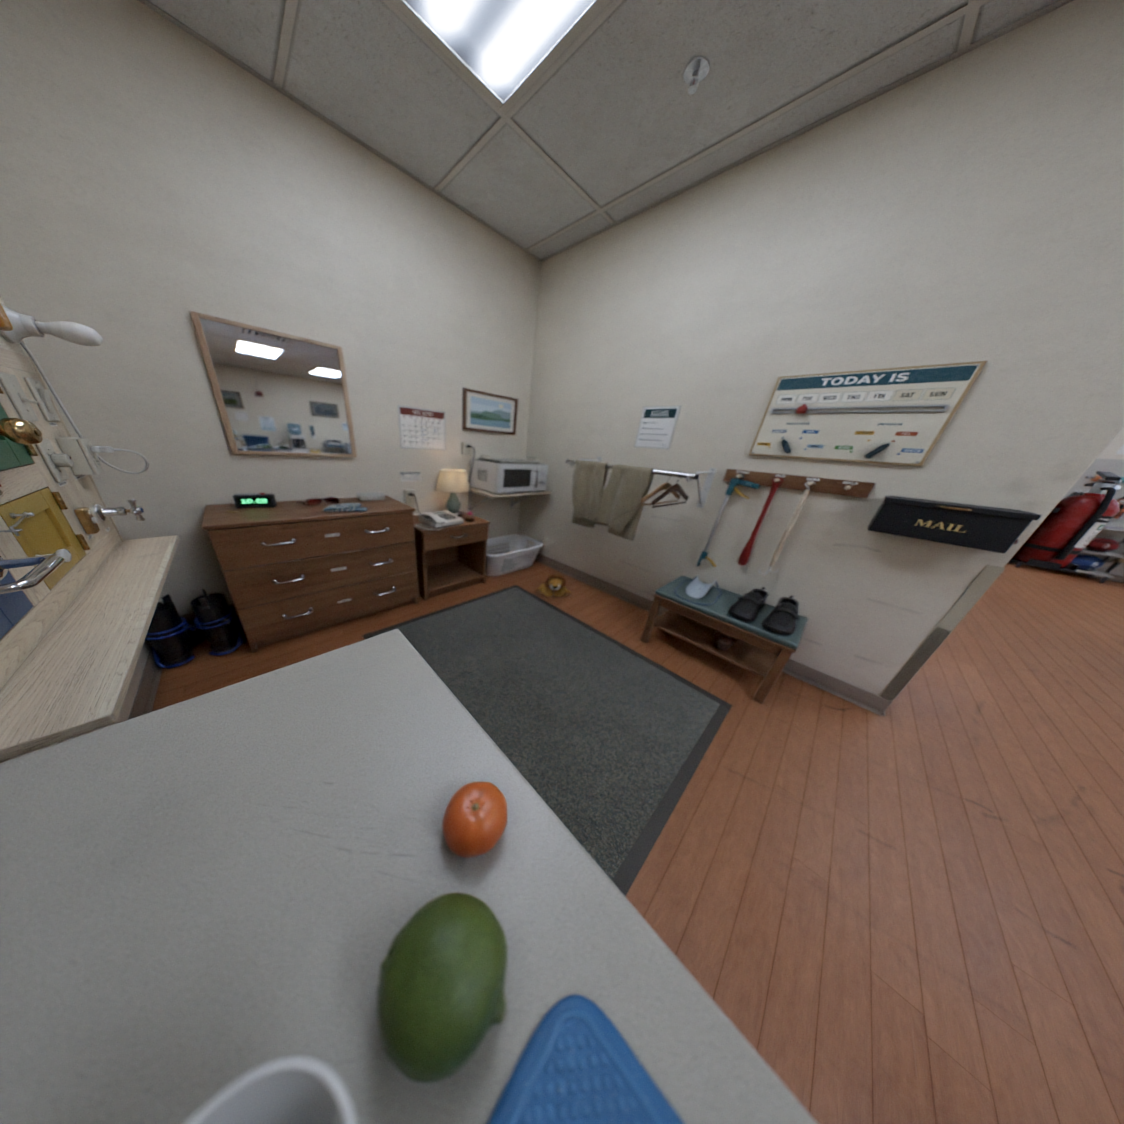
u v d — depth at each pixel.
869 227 1.084
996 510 0.952
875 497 1.213
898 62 0.930
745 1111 0.156
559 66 1.002
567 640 1.671
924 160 0.980
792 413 1.322
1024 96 0.850
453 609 1.885
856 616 1.329
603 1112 0.153
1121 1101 0.531
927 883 0.795
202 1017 0.169
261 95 1.123
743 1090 0.161
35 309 0.990
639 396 1.799
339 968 0.188
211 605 1.288
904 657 1.251
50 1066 0.154
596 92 1.069
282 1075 0.116
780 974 0.635
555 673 1.421
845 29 0.868
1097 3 0.764
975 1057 0.561
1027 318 0.915
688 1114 0.154
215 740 0.316
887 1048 0.563
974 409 1.012
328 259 1.394
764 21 0.865
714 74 0.993
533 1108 0.152
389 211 1.473
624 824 0.866
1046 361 0.908
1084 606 2.737
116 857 0.228
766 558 1.520
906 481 1.148
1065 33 0.797
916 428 1.094
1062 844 0.905
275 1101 0.121
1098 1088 0.541
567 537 2.462
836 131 1.090
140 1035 0.163
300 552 1.371
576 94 1.080
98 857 0.227
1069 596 2.957
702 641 1.564
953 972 0.655
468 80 1.061
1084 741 1.279
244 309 1.283
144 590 0.659
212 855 0.233
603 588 2.303
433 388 1.910
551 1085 0.158
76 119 0.926
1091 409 0.876
